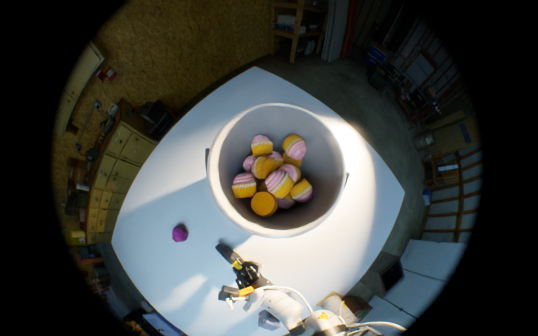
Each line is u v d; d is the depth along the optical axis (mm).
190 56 1014
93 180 359
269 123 312
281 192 260
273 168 319
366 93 1733
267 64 1844
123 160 731
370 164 470
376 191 434
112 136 503
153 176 453
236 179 280
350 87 1738
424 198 1074
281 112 273
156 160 476
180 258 355
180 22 484
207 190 442
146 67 646
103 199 536
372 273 567
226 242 390
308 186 295
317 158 318
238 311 281
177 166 467
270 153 334
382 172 459
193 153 483
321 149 288
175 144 497
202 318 234
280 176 260
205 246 381
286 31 1279
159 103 902
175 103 1412
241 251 382
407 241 927
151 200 421
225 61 1500
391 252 932
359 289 811
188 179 453
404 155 1375
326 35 1367
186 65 1084
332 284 322
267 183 268
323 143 272
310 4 669
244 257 375
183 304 257
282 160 358
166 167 466
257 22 1110
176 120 1105
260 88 580
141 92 818
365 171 461
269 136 372
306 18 1325
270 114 280
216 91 582
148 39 382
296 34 1229
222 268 357
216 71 1550
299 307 144
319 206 236
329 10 774
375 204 418
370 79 1712
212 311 267
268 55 1963
